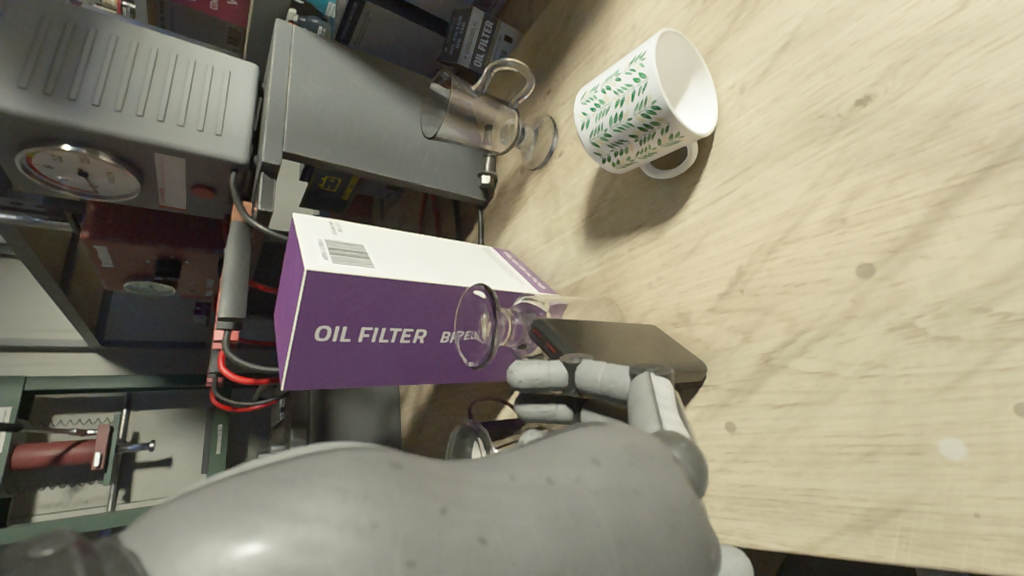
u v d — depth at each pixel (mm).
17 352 1710
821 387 276
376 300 380
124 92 447
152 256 680
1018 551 200
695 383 347
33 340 1710
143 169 485
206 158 483
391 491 60
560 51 538
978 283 222
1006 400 209
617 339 314
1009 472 206
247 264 471
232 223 481
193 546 50
